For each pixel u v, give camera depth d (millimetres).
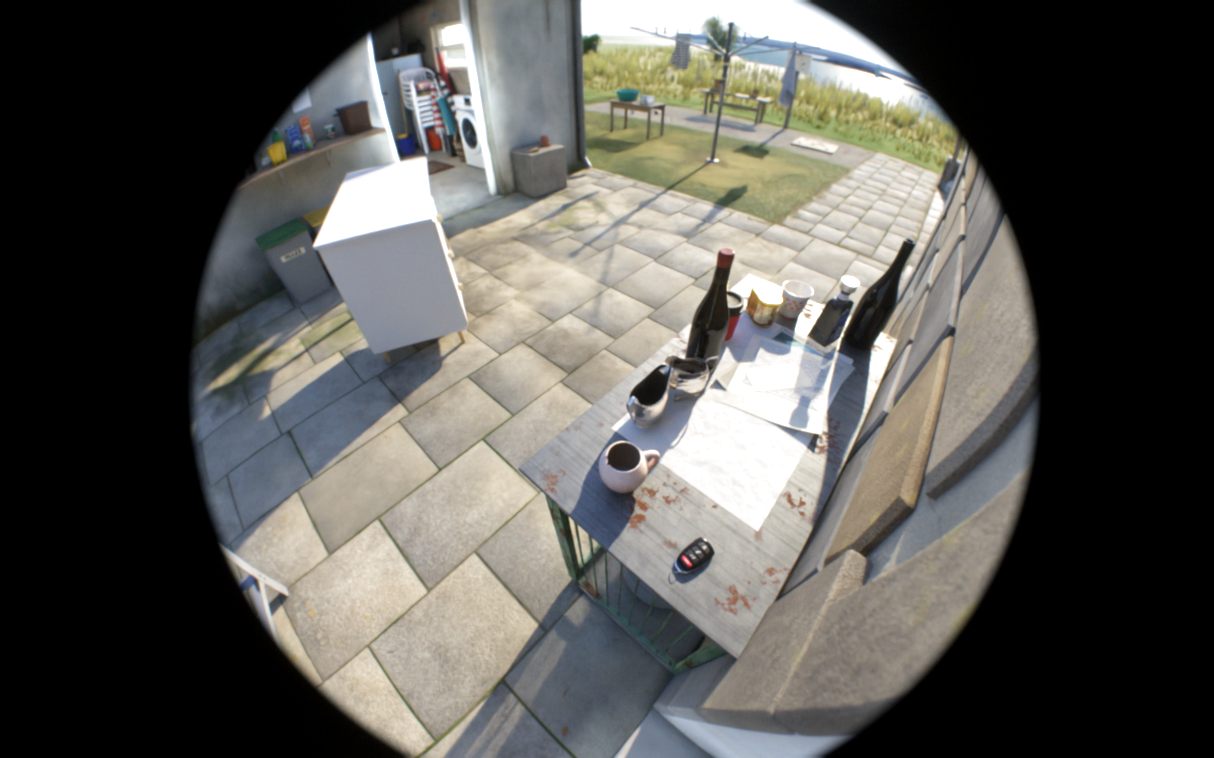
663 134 5797
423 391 1897
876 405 797
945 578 162
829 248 3066
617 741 955
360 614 1167
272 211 2289
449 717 977
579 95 3720
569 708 1016
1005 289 306
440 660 1091
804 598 392
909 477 349
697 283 2622
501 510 1463
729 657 547
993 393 245
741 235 3175
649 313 2373
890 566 302
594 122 6438
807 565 546
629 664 1105
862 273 2791
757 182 4203
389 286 1726
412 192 1848
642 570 580
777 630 407
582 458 722
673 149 5125
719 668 560
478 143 4136
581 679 1074
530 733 964
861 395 839
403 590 1237
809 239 3171
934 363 478
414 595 1228
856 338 933
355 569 1275
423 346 2141
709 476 696
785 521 634
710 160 4733
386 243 1588
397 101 4868
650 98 5248
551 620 1193
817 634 286
